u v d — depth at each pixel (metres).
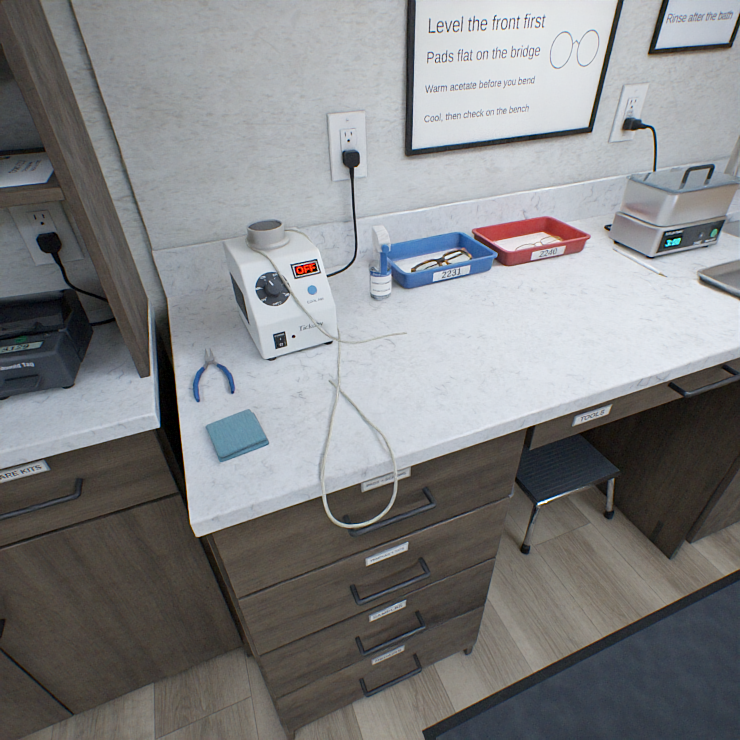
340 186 1.000
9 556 0.762
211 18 0.770
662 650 1.240
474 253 1.093
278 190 0.957
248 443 0.619
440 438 0.635
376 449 0.622
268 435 0.648
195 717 1.152
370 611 0.864
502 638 1.276
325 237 1.041
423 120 0.984
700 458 1.260
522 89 1.028
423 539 0.793
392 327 0.868
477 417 0.666
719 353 0.778
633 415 1.435
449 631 1.059
